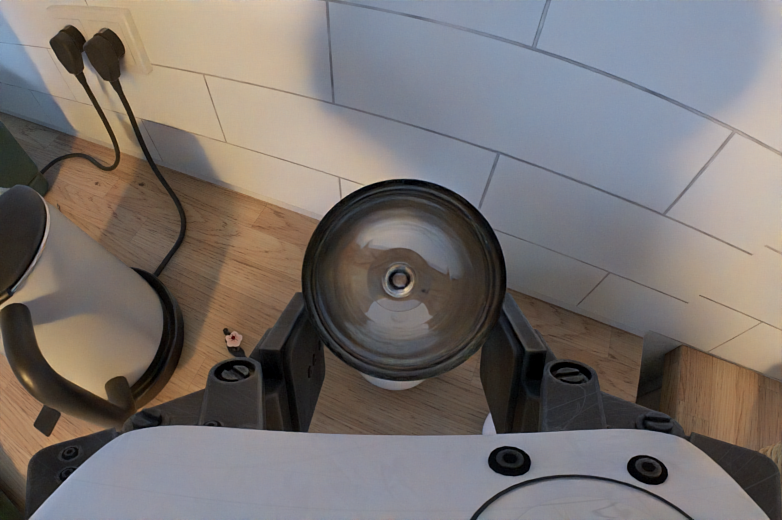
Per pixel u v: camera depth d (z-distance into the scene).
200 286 0.467
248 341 0.436
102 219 0.511
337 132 0.384
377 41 0.285
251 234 0.506
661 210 0.305
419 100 0.318
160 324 0.401
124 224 0.507
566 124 0.282
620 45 0.217
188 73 0.384
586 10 0.209
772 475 0.055
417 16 0.256
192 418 0.078
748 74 0.189
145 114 0.475
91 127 0.559
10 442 0.351
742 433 0.390
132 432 0.056
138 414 0.077
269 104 0.384
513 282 0.479
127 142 0.555
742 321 0.373
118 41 0.357
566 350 0.445
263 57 0.335
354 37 0.288
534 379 0.092
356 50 0.298
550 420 0.070
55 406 0.227
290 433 0.058
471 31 0.252
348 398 0.411
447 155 0.356
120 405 0.320
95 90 0.469
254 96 0.381
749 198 0.254
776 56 0.172
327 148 0.408
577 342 0.450
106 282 0.319
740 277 0.328
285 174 0.474
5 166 0.441
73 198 0.528
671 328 0.438
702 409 0.408
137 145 0.551
